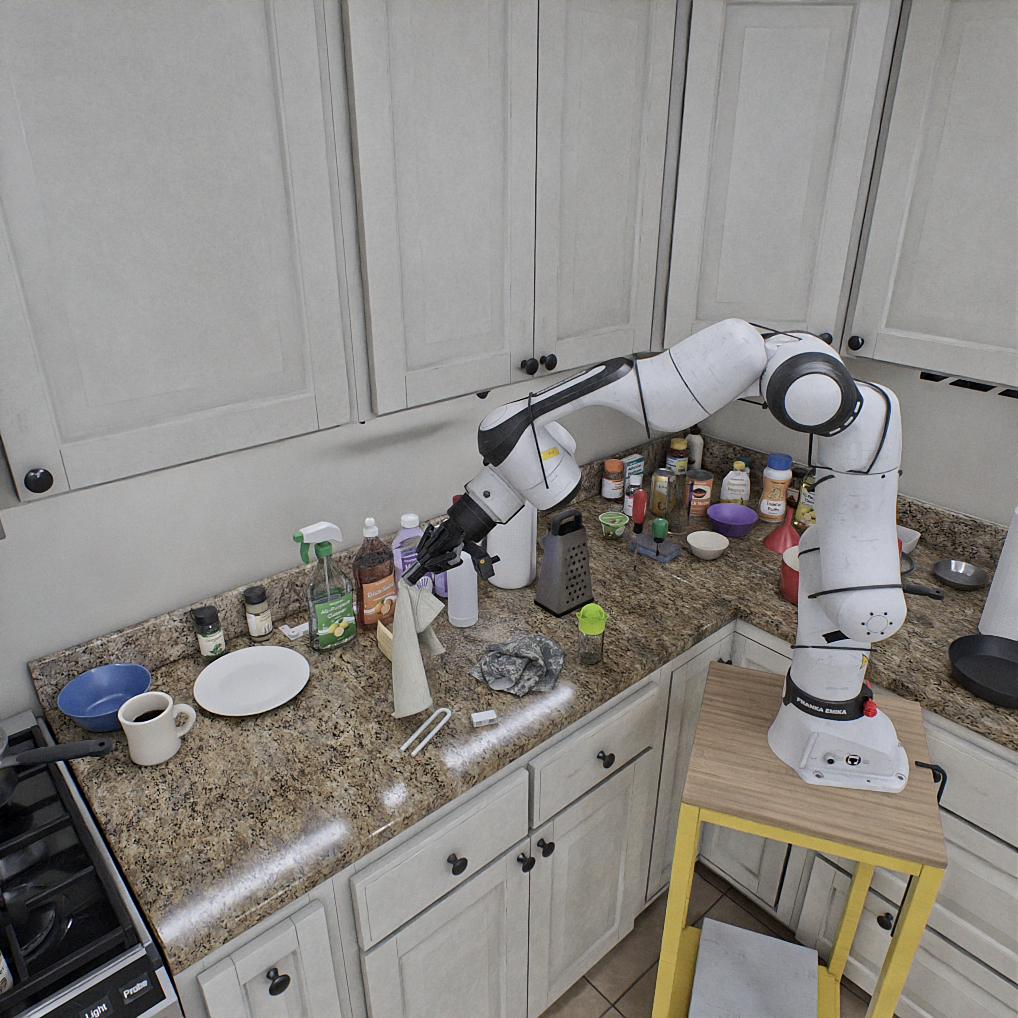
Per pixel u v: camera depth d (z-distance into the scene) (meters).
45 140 0.856
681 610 1.693
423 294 1.261
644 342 1.682
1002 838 1.382
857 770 1.235
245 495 1.524
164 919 1.006
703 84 1.489
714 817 1.207
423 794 1.207
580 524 1.653
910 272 1.538
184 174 0.963
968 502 1.891
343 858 1.107
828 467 1.067
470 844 1.282
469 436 1.872
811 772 1.241
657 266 1.659
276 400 1.148
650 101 1.459
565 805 1.452
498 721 1.362
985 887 1.435
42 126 0.850
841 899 1.712
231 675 1.466
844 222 1.580
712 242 1.618
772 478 2.039
